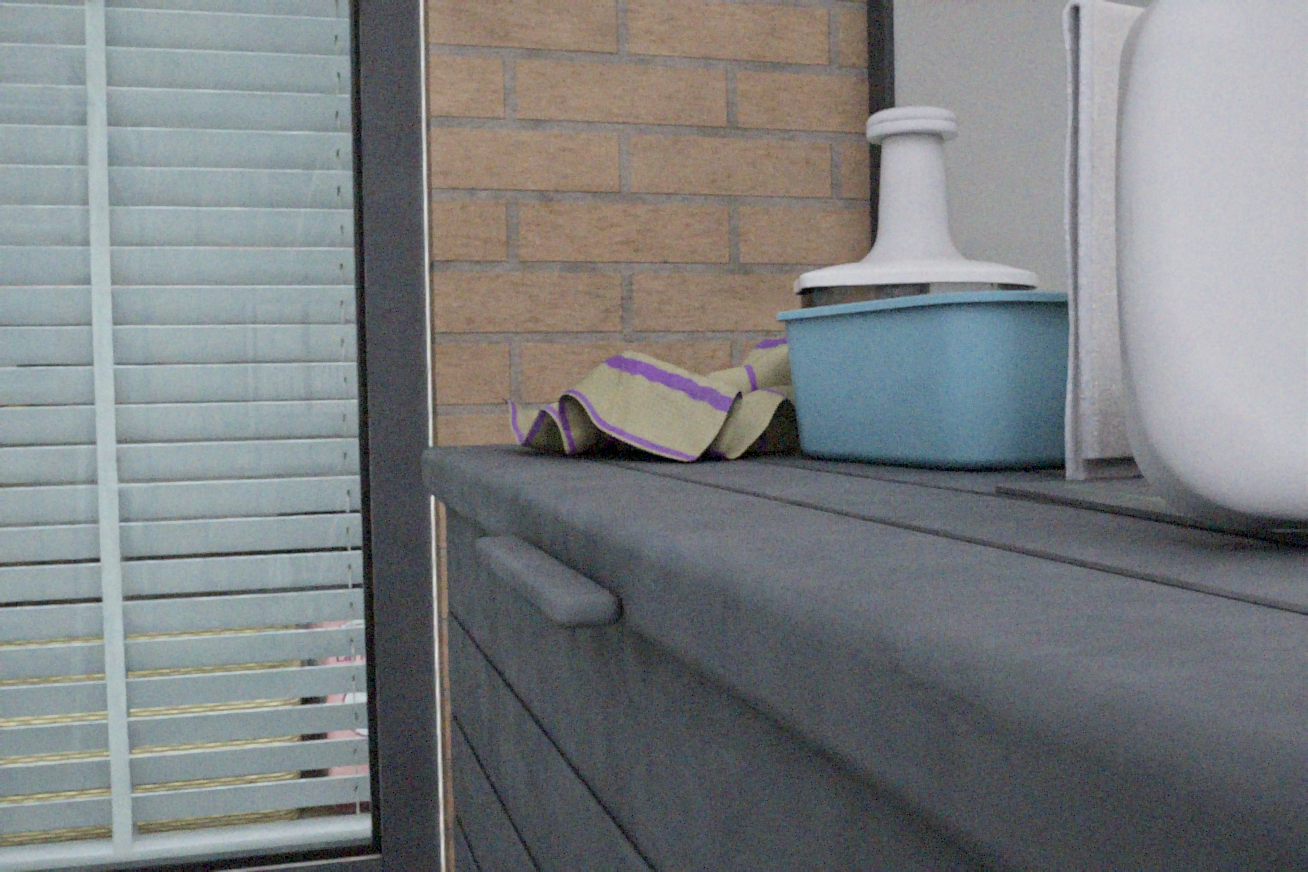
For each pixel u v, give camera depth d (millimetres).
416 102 1214
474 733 779
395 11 1205
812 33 1258
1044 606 219
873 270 787
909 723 201
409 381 1221
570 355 1203
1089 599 224
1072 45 465
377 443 1215
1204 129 275
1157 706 152
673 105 1222
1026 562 272
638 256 1217
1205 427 275
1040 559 276
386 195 1209
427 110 1182
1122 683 162
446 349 1171
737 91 1239
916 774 199
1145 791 145
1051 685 169
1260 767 131
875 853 246
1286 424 269
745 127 1243
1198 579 244
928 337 550
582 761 492
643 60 1212
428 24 1159
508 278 1184
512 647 637
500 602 668
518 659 621
